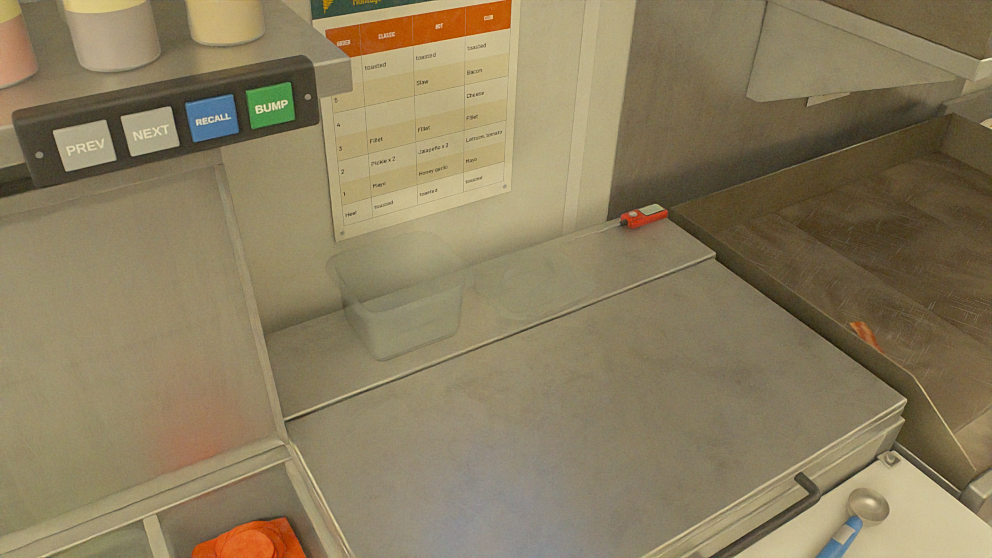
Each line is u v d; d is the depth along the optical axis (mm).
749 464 930
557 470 916
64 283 738
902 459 1069
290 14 725
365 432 954
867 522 961
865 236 1528
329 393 1006
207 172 767
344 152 1034
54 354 761
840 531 916
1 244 693
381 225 1135
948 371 1216
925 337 1283
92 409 807
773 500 942
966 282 1413
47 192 670
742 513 909
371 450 932
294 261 1091
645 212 1351
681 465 926
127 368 809
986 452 1100
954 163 1796
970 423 1146
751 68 1387
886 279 1413
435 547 827
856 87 1216
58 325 751
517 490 891
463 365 1055
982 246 1513
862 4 1093
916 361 1234
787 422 986
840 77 1235
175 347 828
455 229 1222
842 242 1508
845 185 1691
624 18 1170
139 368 816
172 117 561
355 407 987
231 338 859
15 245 700
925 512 997
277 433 974
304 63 600
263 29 677
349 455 925
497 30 1058
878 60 1169
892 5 1054
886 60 1157
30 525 824
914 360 1236
